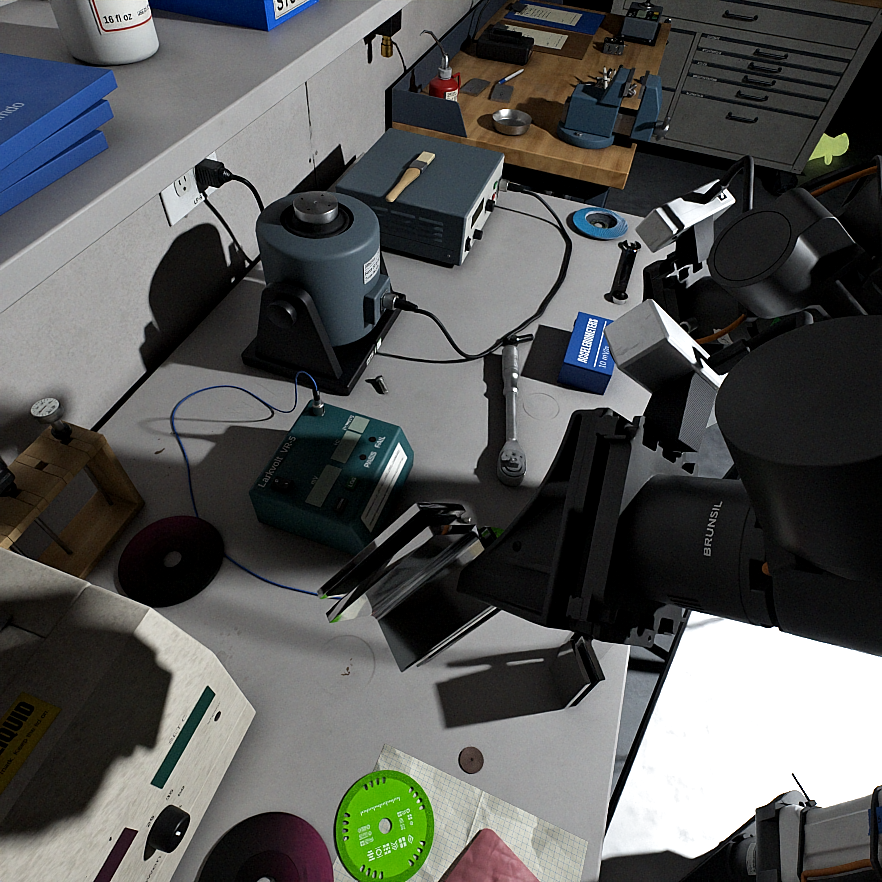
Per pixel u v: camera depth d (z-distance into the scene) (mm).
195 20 550
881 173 384
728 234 391
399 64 1448
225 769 542
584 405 887
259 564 693
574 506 256
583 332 924
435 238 1046
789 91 2803
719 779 653
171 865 485
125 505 718
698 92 2929
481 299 1033
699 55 2817
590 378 885
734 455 166
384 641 645
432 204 1013
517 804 556
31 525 707
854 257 366
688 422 263
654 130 1394
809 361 164
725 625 767
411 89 1508
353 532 656
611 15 2094
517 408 875
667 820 626
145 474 762
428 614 333
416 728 592
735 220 390
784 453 149
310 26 558
